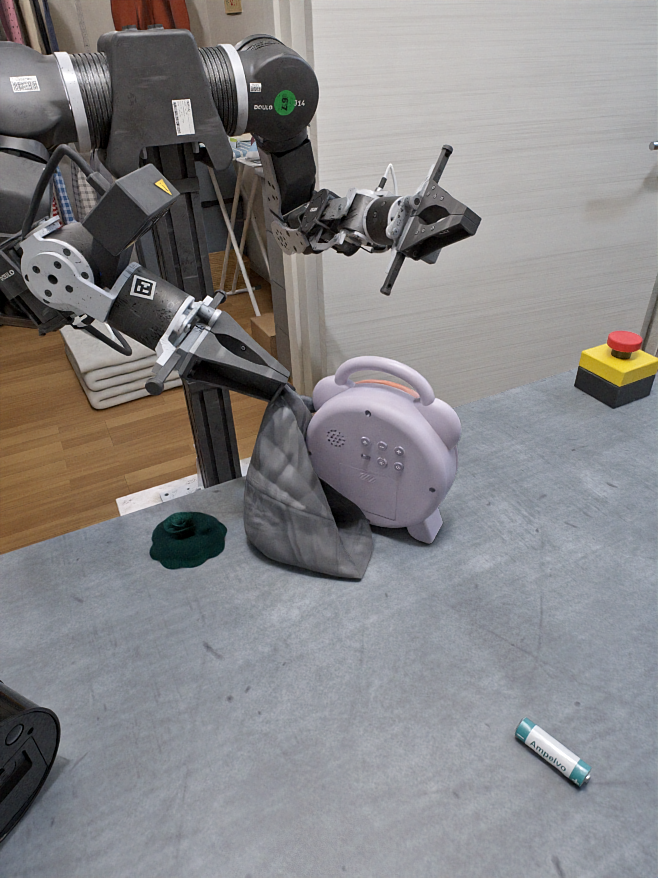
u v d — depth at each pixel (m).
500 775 0.378
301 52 1.015
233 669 0.450
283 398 0.513
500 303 1.348
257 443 0.527
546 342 1.460
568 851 0.341
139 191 0.410
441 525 0.574
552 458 0.657
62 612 0.500
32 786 0.367
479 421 0.724
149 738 0.407
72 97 0.621
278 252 2.063
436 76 1.034
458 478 0.633
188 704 0.427
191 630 0.481
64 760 0.395
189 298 0.476
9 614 0.500
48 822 0.363
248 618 0.489
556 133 1.168
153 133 0.670
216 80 0.680
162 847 0.350
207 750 0.398
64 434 2.215
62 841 0.354
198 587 0.519
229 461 1.000
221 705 0.425
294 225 0.864
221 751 0.398
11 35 2.531
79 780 0.384
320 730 0.408
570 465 0.645
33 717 0.346
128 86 0.636
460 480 0.630
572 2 1.042
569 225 1.297
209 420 0.929
